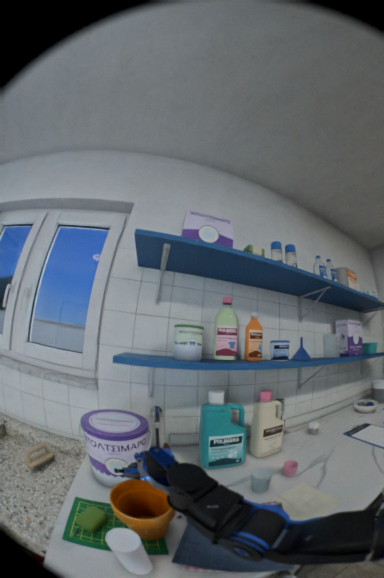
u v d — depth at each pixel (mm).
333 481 369
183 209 927
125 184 807
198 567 91
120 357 464
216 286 915
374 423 736
